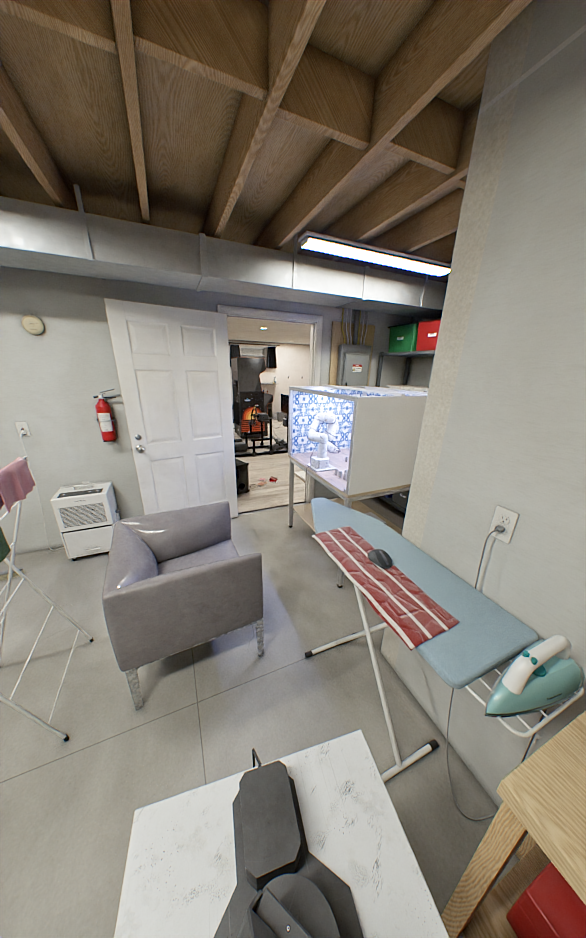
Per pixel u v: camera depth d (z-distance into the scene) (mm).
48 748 1257
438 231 1698
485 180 888
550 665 693
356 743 575
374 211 1613
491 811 1108
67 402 2304
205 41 772
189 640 1384
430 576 1069
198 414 2638
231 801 494
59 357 2192
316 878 416
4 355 2067
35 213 1430
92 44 743
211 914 392
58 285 2057
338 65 934
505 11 640
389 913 396
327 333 2979
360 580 1033
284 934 304
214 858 436
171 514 1793
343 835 461
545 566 868
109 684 1514
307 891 363
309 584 2253
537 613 905
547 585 870
